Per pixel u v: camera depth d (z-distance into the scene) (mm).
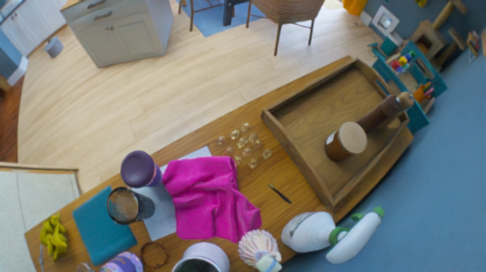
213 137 529
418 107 558
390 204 364
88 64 1606
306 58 1710
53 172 965
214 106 1469
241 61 1646
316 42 1812
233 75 1584
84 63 1612
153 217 441
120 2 1028
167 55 1647
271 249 333
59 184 969
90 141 1309
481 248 69
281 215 462
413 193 316
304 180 498
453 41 1083
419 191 300
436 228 171
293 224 405
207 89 1522
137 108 1435
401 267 169
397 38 1717
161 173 462
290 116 554
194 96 1494
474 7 617
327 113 566
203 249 346
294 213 465
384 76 651
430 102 721
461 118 343
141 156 380
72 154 1255
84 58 1640
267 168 505
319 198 481
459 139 287
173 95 1490
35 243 346
